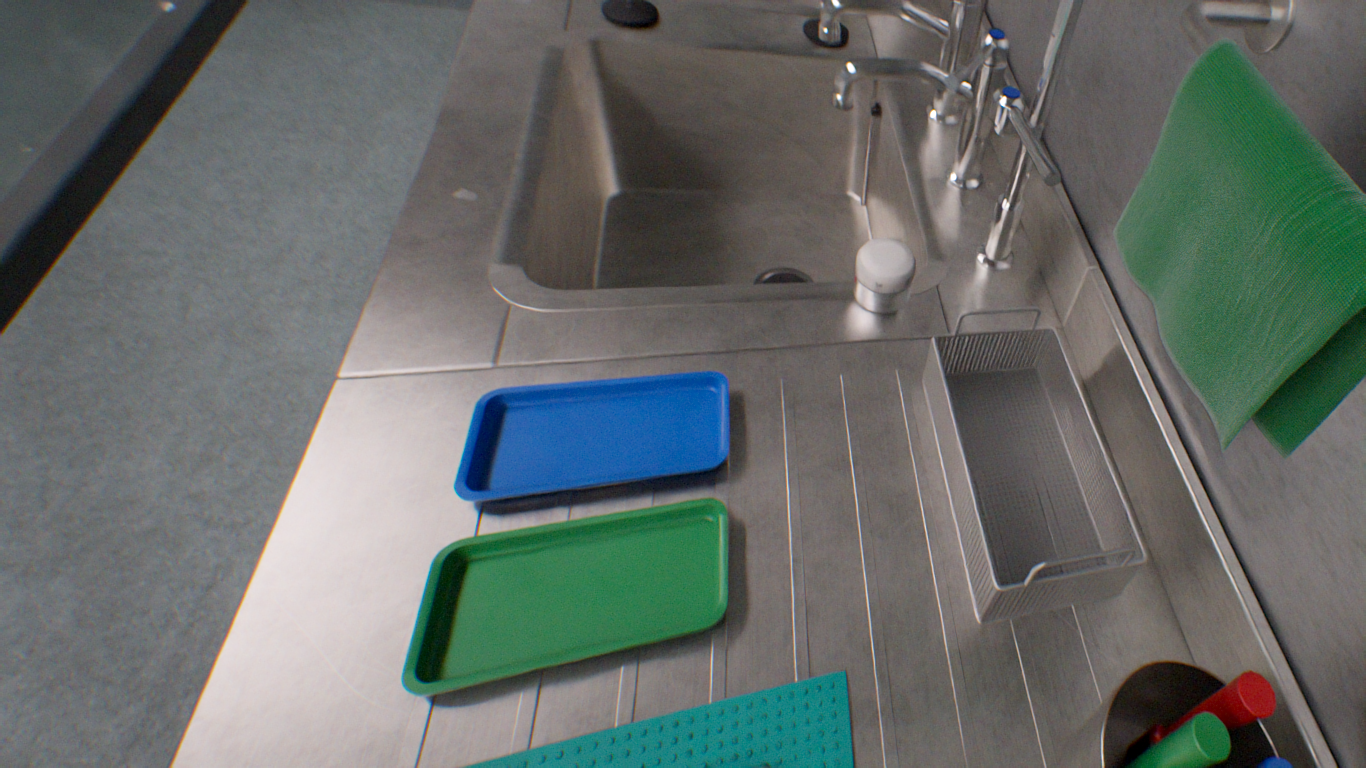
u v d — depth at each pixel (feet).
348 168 6.255
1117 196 2.389
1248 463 1.821
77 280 5.196
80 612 4.053
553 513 1.905
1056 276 2.738
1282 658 1.719
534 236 2.524
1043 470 2.268
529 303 2.293
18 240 0.596
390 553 1.784
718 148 3.787
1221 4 1.626
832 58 3.580
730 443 2.121
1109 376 2.364
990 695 1.832
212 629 4.096
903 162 3.163
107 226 5.494
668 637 1.726
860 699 1.767
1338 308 1.150
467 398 2.061
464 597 1.743
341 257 5.690
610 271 3.477
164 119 6.204
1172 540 2.056
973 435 2.297
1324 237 1.181
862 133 3.892
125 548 4.263
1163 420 2.101
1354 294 1.126
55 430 4.582
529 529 1.817
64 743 3.729
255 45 6.954
